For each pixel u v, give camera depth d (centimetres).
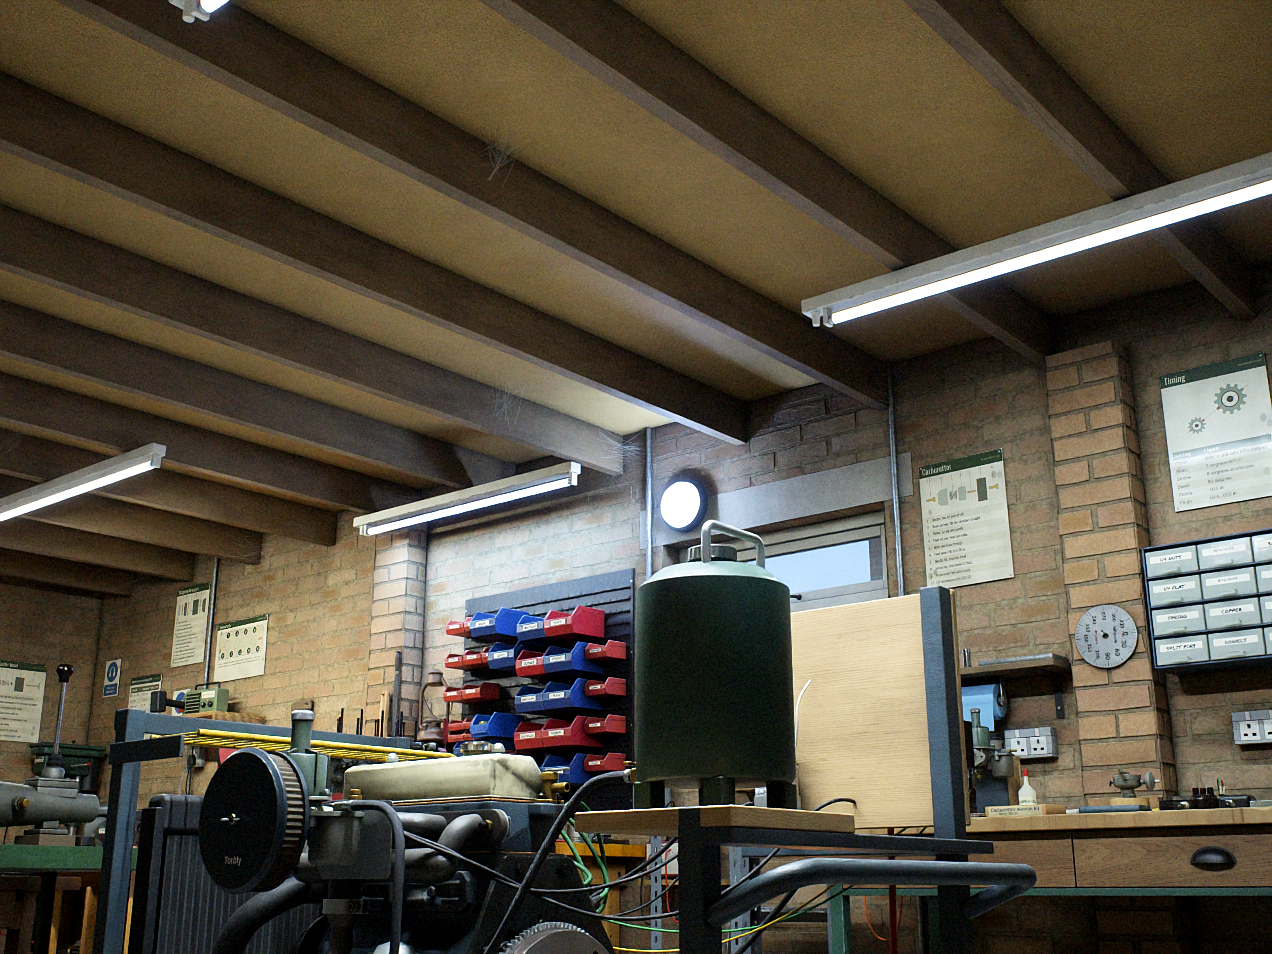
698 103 297.3
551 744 509.3
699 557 148.4
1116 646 387.8
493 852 174.6
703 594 141.2
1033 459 430.1
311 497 573.9
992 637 425.8
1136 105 317.5
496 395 493.6
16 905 348.8
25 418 482.5
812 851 175.7
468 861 169.2
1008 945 401.2
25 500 560.4
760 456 500.0
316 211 366.4
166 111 319.3
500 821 172.6
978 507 438.0
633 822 135.7
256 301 420.1
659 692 140.7
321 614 648.4
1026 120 323.6
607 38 275.5
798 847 141.0
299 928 213.4
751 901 125.7
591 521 547.7
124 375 448.1
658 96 285.8
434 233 378.7
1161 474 402.9
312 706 637.4
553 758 514.0
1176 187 317.2
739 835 128.8
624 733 510.9
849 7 282.1
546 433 511.7
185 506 594.2
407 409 516.9
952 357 457.1
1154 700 379.1
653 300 421.9
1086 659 392.5
